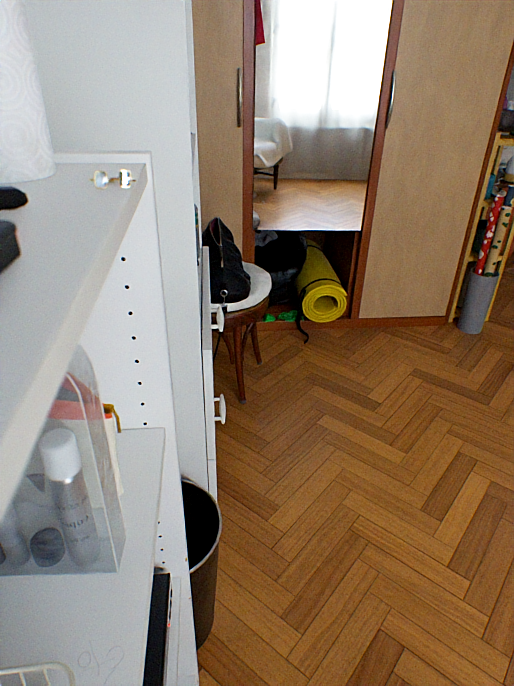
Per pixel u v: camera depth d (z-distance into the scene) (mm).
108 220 296
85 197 341
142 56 670
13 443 135
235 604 1149
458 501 1431
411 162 1947
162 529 721
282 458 1569
